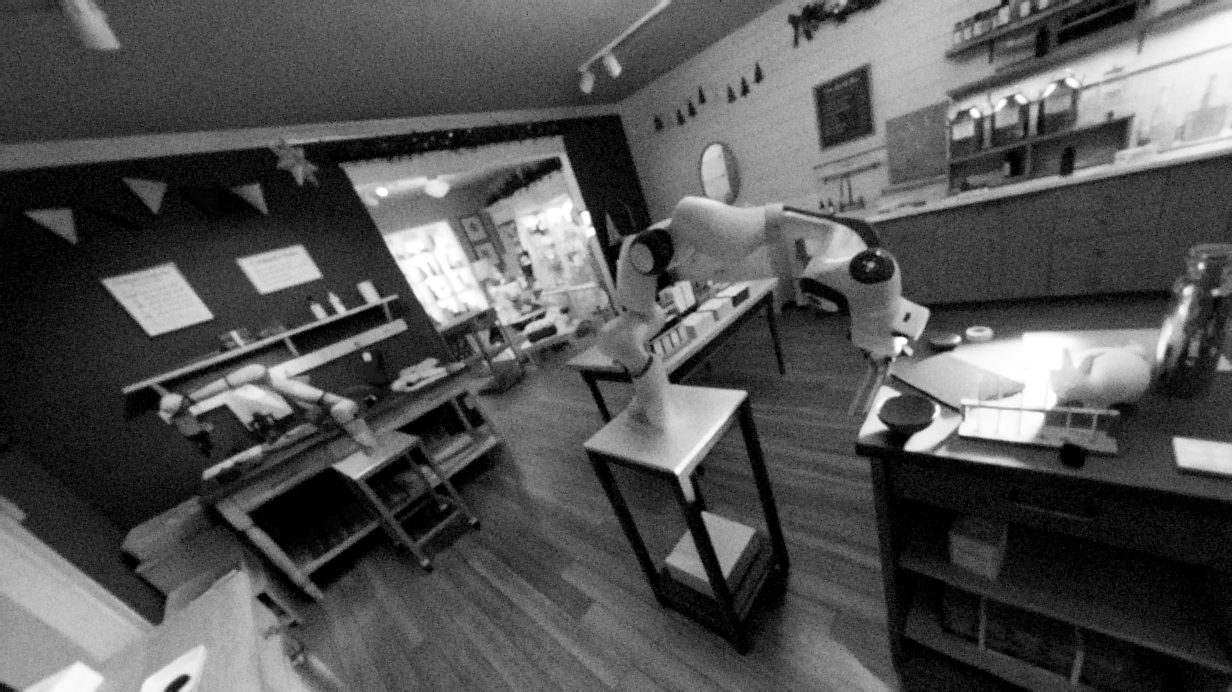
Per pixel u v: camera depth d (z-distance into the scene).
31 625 0.980
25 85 1.593
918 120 3.208
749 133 4.066
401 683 1.732
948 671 1.210
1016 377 0.929
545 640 1.709
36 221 2.007
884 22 3.072
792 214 0.790
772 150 4.015
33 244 2.004
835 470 2.087
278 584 2.363
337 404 2.147
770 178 4.163
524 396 4.544
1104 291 2.641
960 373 0.989
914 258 3.210
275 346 2.680
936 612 1.256
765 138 3.999
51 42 1.442
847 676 1.275
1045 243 2.697
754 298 2.614
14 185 1.959
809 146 3.803
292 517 2.784
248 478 2.110
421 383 2.722
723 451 2.519
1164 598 0.866
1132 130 2.609
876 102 3.340
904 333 0.729
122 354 2.220
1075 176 2.457
